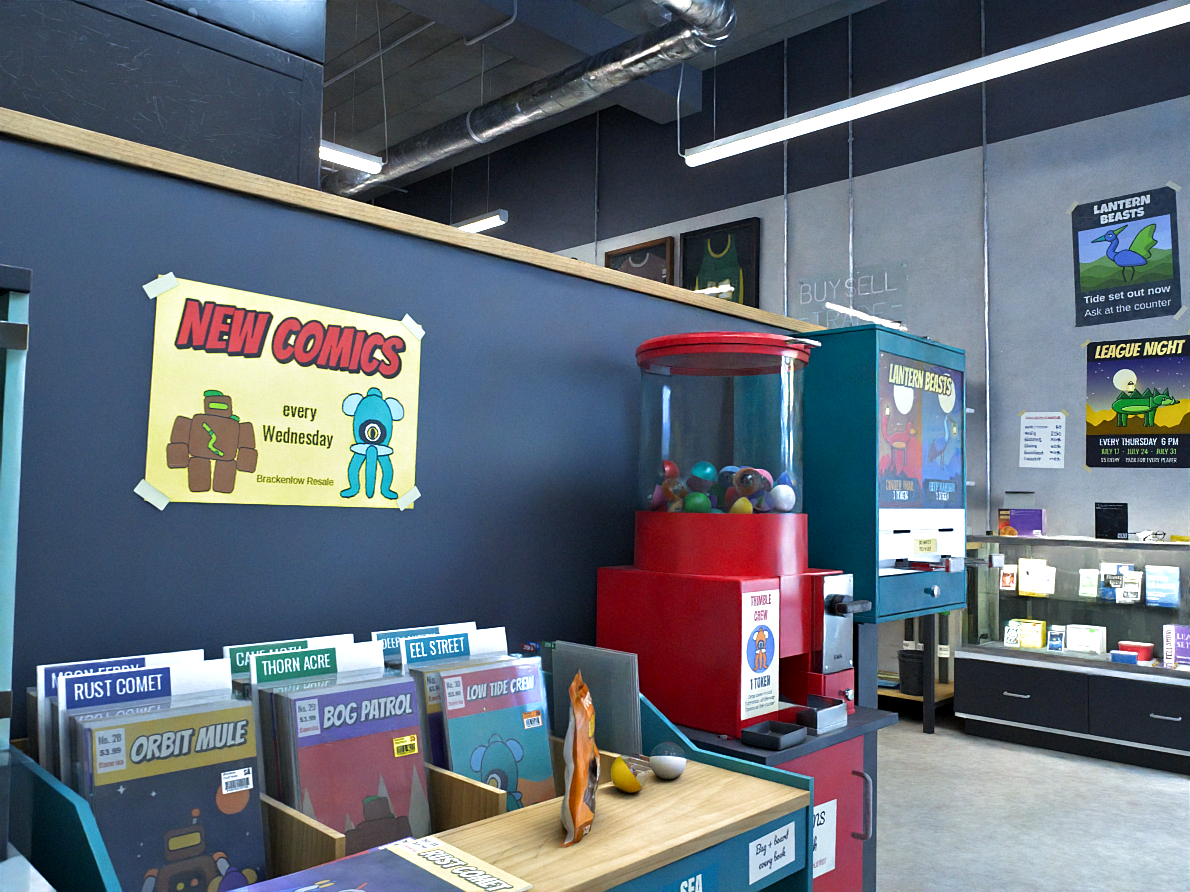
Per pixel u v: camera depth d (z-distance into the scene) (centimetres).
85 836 84.6
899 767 383.5
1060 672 405.2
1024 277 474.3
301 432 136.9
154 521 121.8
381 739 115.3
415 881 87.7
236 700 107.4
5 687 84.0
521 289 168.6
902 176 524.1
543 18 525.1
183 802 97.2
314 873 89.1
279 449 134.4
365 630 144.0
